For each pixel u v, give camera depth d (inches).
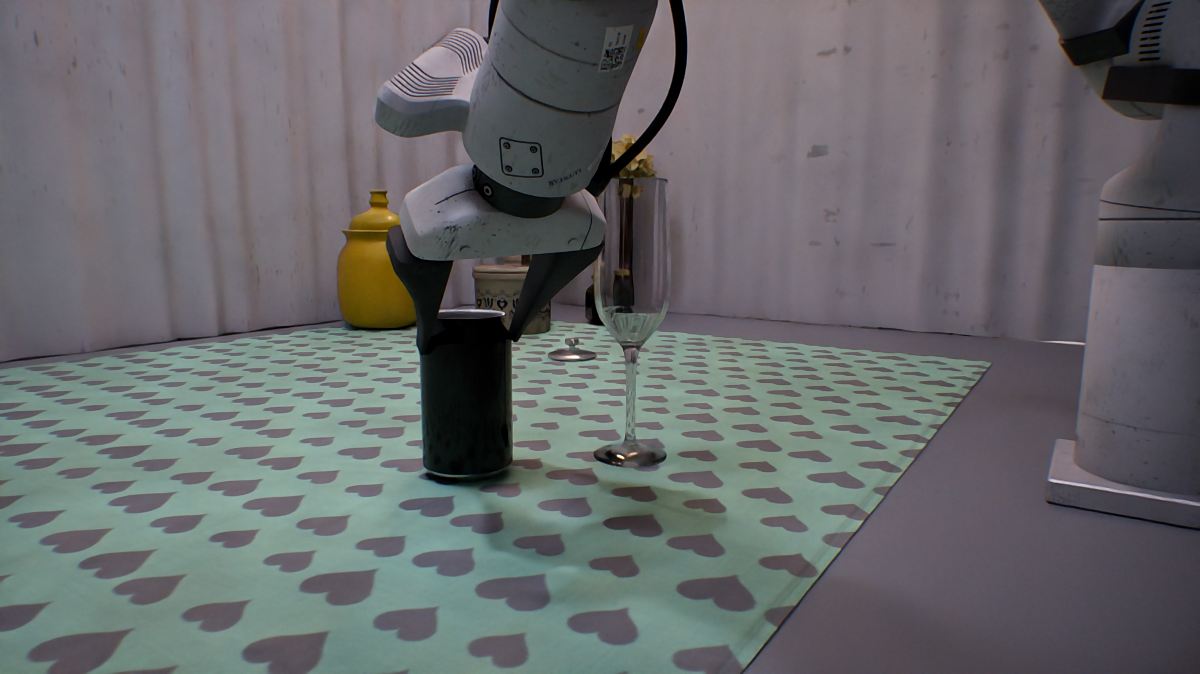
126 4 42.51
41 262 40.09
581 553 16.49
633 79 62.60
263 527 17.80
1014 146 47.90
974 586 15.17
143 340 44.96
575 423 27.29
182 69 45.13
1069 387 34.12
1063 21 19.67
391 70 58.19
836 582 15.30
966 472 22.21
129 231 43.82
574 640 13.03
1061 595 14.81
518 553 16.47
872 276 54.07
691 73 59.38
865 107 52.67
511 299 48.37
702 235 61.03
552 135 14.02
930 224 50.88
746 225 58.95
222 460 22.81
